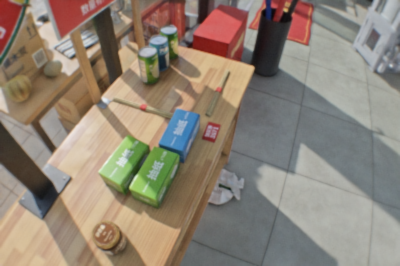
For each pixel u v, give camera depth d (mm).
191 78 895
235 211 1332
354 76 2105
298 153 1572
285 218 1307
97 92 789
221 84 865
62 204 592
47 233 542
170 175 611
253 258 1175
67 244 531
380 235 1221
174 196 624
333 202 1362
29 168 522
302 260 1162
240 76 911
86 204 597
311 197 1384
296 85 1976
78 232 551
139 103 814
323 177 1465
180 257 1084
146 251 536
